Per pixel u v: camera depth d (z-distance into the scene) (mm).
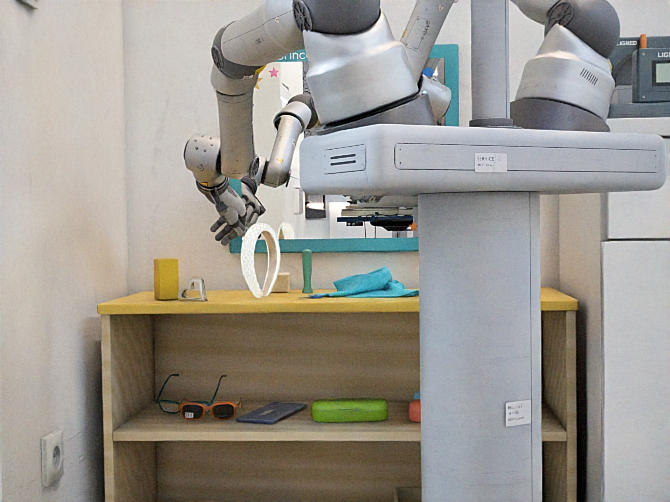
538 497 1363
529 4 1543
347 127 1261
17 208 1564
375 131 1171
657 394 1644
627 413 1648
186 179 2161
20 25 1586
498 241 1309
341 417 1903
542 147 1279
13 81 1554
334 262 2145
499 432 1319
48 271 1696
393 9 2115
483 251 1309
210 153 1837
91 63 1942
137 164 2168
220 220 2095
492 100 1334
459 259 1317
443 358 1337
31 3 1610
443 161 1206
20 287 1572
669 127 1615
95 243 1953
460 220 1315
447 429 1338
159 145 2163
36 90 1651
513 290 1318
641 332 1642
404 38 1793
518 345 1324
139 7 2154
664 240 1652
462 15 2105
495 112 1334
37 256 1646
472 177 1229
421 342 1385
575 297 1908
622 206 1636
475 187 1241
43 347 1668
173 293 1895
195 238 2165
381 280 1913
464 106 2112
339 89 1260
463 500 1329
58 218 1747
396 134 1175
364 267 2141
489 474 1320
